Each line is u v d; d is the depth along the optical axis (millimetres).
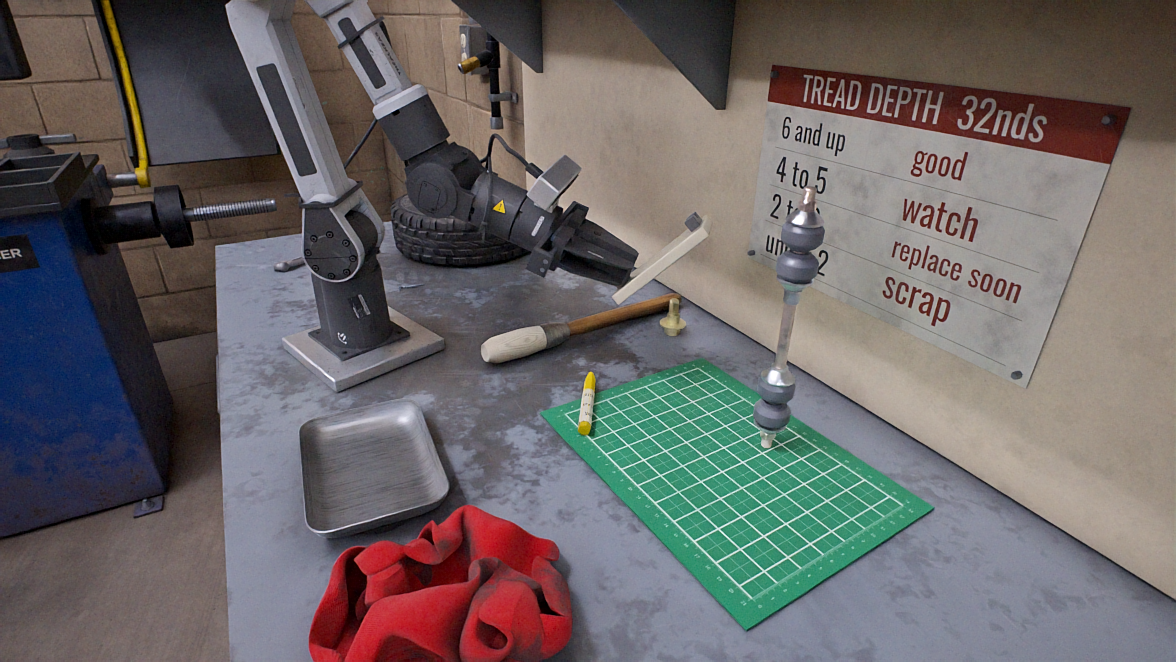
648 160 910
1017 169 472
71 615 1386
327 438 585
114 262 1765
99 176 1818
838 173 620
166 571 1506
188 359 2421
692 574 461
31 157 1527
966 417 556
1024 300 489
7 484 1524
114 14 2009
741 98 717
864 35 563
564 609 401
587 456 580
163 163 2080
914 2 515
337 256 656
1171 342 411
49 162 1549
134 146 2063
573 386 692
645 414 641
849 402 671
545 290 927
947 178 523
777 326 747
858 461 578
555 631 373
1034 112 453
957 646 410
